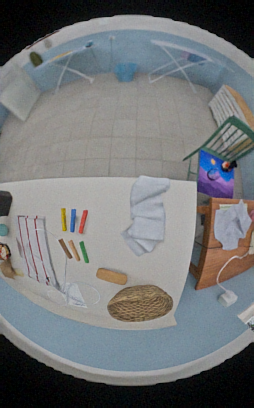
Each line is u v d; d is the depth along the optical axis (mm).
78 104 1286
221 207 474
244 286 320
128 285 316
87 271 318
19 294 241
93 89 1302
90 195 327
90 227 324
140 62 1047
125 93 1292
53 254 320
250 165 1020
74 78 1291
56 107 1291
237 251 464
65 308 298
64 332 164
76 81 1325
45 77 915
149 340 187
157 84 1306
